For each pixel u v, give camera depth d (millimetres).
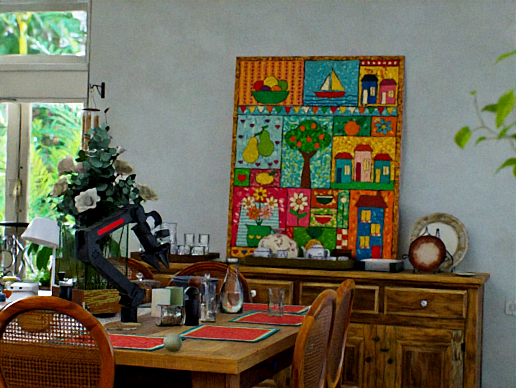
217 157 6537
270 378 5997
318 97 6310
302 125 6324
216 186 6537
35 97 6872
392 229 6132
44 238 5003
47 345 3560
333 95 6286
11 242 7081
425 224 6045
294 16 6411
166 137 6630
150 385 3521
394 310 5779
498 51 6079
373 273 5804
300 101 6339
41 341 3637
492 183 6082
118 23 6726
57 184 4285
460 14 6140
